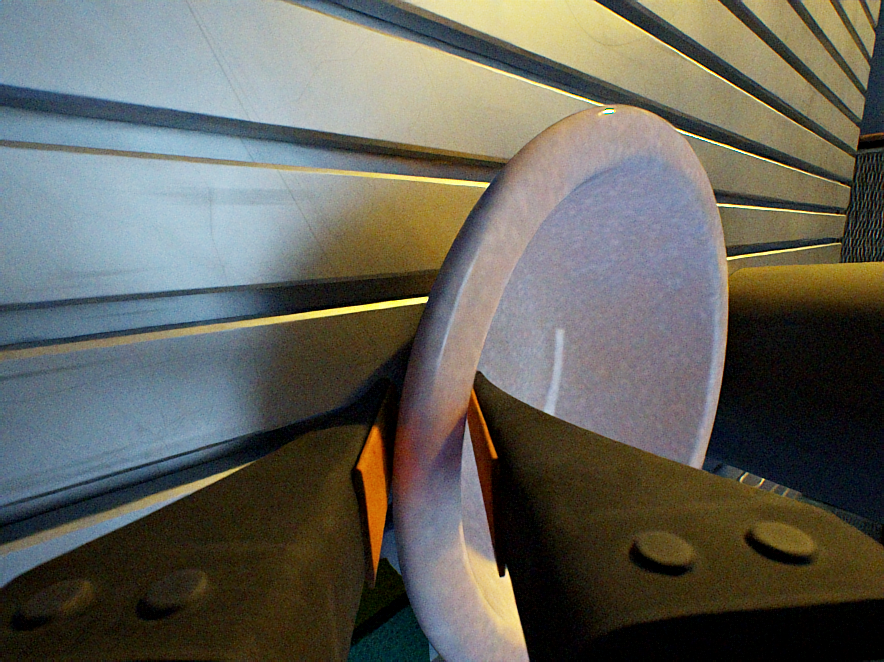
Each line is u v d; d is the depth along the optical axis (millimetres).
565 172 96
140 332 103
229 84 104
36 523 98
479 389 92
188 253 104
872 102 1012
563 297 187
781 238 437
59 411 92
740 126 323
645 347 190
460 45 159
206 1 99
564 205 136
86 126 98
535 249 162
